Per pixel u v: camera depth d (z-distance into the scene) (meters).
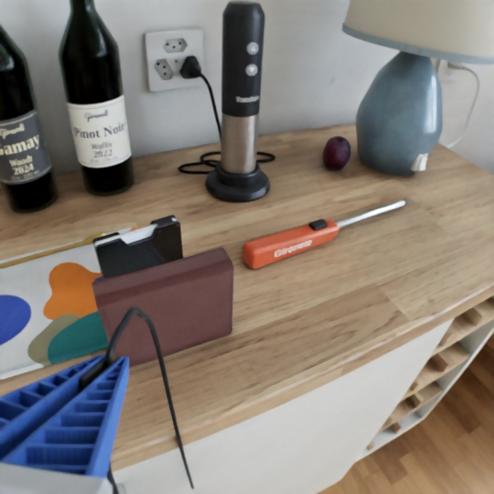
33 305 0.363
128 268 0.384
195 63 0.527
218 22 0.536
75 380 0.131
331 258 0.439
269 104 0.665
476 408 1.129
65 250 0.417
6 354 0.317
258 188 0.525
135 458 0.275
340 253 0.446
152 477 0.333
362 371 0.393
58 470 0.072
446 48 0.410
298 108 0.696
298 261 0.433
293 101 0.682
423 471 0.981
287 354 0.338
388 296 0.395
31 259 0.392
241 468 0.427
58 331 0.341
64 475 0.066
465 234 0.486
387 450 1.034
